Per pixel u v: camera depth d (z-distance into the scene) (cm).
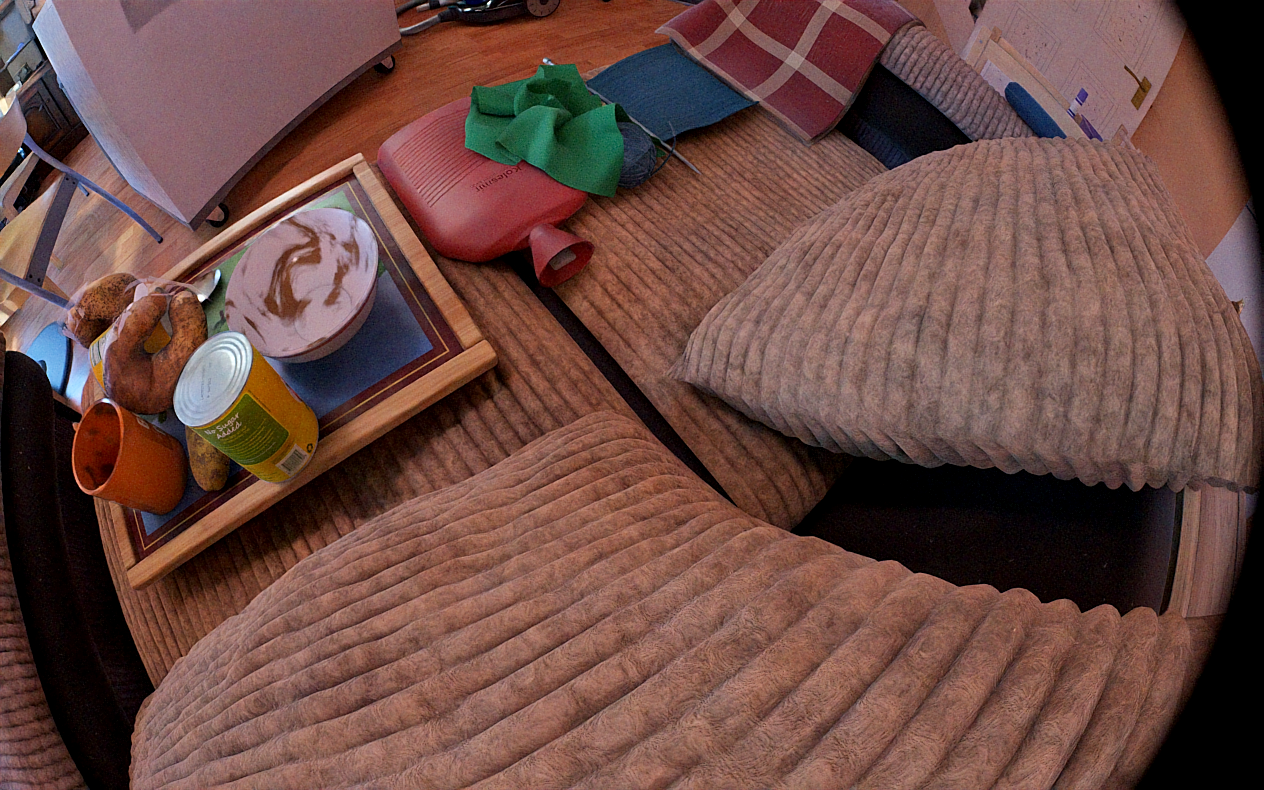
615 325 45.1
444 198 47.2
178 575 32.0
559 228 48.8
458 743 10.4
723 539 16.7
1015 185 18.6
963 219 20.7
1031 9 56.7
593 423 31.2
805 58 56.8
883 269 24.9
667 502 20.8
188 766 10.1
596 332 45.9
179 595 31.2
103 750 14.3
